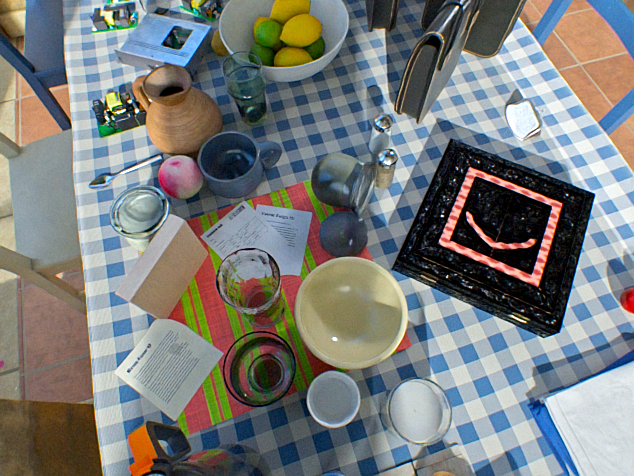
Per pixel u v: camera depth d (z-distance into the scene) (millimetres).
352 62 870
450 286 628
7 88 1856
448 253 627
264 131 800
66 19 929
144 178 762
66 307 1434
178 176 683
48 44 1326
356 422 588
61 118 1459
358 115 812
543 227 642
